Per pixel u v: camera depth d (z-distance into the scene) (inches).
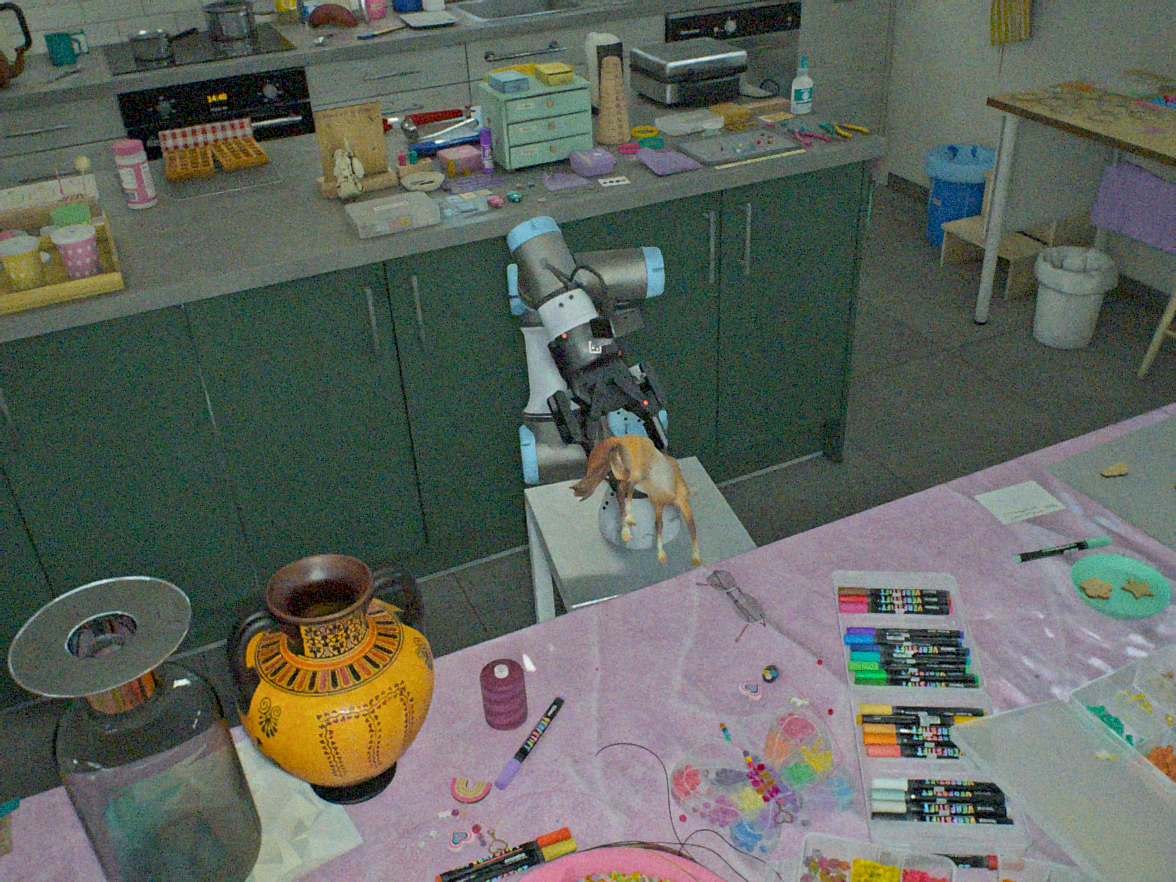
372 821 44.03
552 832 42.64
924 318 146.00
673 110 108.23
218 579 90.65
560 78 92.30
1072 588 54.23
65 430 79.04
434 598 101.17
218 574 90.43
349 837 43.27
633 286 52.36
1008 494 61.20
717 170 92.01
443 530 98.39
